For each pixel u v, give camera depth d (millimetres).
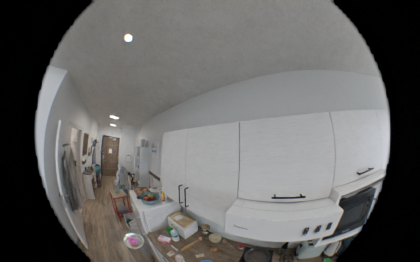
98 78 473
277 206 259
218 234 626
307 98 498
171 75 810
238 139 465
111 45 239
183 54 575
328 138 209
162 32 343
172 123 1439
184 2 159
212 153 535
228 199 421
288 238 115
